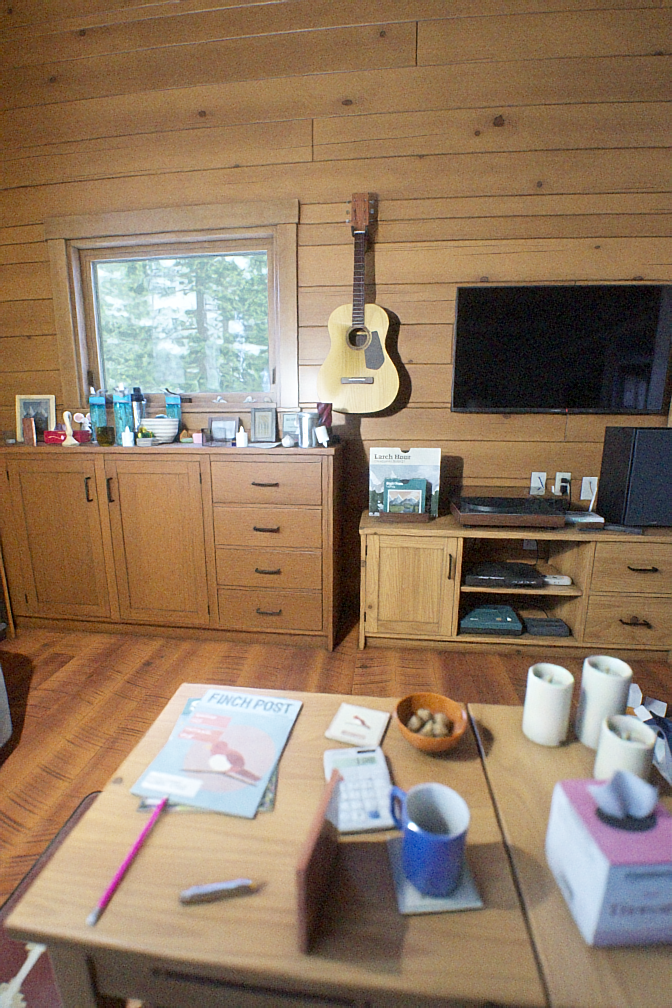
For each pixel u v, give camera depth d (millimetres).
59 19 2005
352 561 2388
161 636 2101
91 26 1996
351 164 1999
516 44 1824
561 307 1943
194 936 483
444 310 2081
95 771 1290
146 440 1888
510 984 438
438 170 1963
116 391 1914
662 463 1797
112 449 1886
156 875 552
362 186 2013
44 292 2283
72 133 2105
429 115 1920
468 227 1996
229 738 791
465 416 2169
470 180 1956
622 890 450
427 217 2008
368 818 624
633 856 450
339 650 1992
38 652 1951
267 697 910
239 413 2278
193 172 2082
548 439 2145
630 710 1476
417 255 2045
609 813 500
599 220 1928
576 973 445
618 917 458
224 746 771
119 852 581
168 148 2071
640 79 1796
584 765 732
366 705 897
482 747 779
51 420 2320
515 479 2201
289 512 1870
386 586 1932
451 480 2239
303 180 2036
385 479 1946
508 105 1878
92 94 2058
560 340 1971
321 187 2033
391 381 2016
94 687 1702
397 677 1784
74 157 2127
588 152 1878
